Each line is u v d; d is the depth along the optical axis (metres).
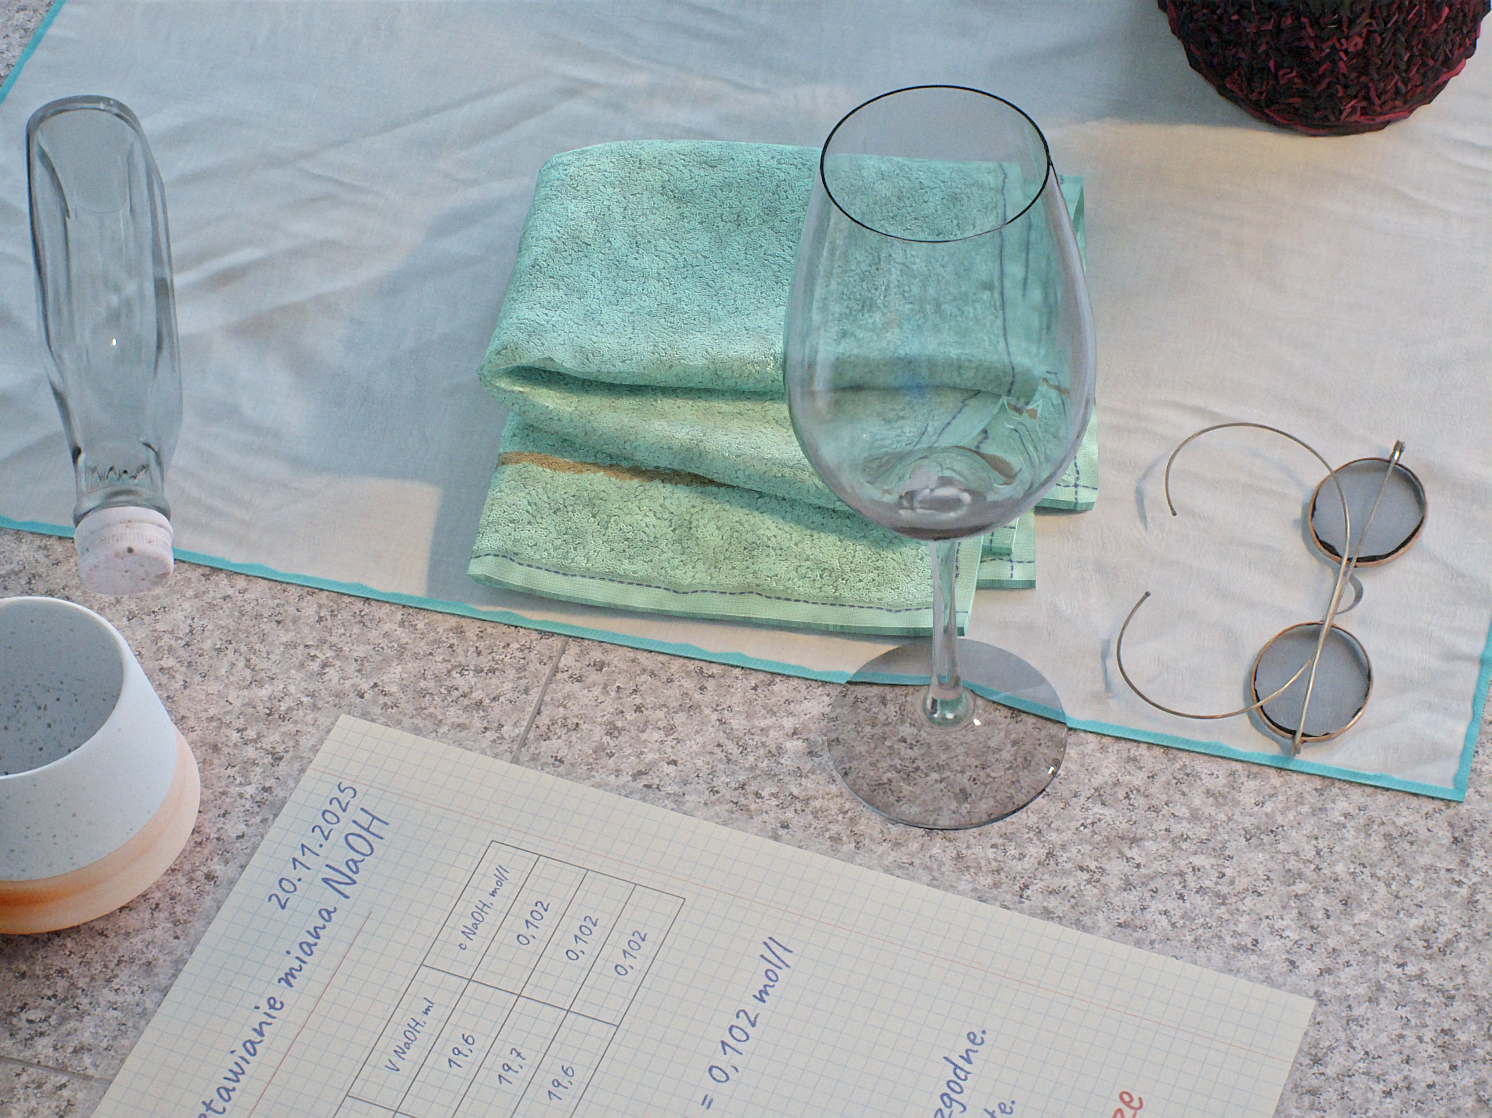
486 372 1.172
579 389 1.183
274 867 1.092
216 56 1.339
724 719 1.123
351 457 1.202
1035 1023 1.043
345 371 1.229
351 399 1.220
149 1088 1.042
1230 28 1.282
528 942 1.070
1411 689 1.118
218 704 1.136
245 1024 1.055
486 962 1.066
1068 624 1.141
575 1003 1.055
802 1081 1.034
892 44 1.326
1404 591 1.144
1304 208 1.260
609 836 1.094
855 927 1.068
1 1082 1.047
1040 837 1.088
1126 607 1.145
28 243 1.277
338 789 1.111
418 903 1.081
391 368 1.229
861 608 1.143
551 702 1.131
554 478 1.171
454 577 1.165
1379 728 1.109
